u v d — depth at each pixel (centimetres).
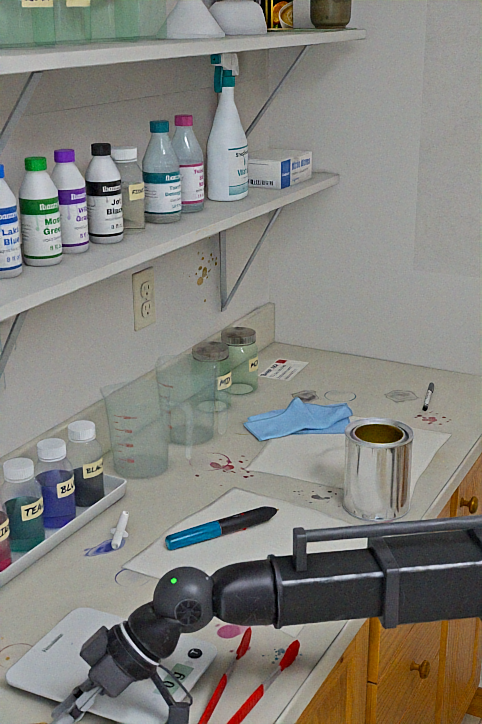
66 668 119.2
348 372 218.4
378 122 209.6
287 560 111.0
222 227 168.9
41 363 162.6
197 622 106.2
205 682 119.2
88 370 174.8
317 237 225.1
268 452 179.7
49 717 113.6
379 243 218.3
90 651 107.2
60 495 151.5
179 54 139.3
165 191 163.6
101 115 166.4
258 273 229.5
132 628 106.7
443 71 199.7
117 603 135.1
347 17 193.8
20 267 135.0
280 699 116.1
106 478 166.0
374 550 111.5
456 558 109.5
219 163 181.2
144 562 144.7
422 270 215.4
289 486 167.2
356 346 229.1
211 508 160.0
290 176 198.3
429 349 220.5
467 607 110.5
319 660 122.9
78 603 135.2
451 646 202.3
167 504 161.7
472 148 201.8
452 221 208.7
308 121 217.3
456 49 197.1
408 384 211.2
